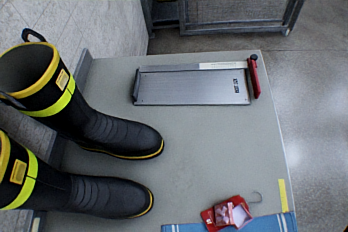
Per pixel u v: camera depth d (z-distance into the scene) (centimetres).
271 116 63.8
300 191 122.3
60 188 43.7
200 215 52.8
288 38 192.5
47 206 41.4
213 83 73.7
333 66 166.2
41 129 62.8
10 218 48.1
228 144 61.8
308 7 211.8
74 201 46.8
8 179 28.1
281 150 57.6
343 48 174.1
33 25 59.4
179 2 180.5
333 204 112.3
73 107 45.9
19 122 54.1
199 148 62.8
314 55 176.3
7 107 50.2
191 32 208.9
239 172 56.8
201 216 52.6
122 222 55.2
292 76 169.2
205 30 204.9
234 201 52.6
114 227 54.8
